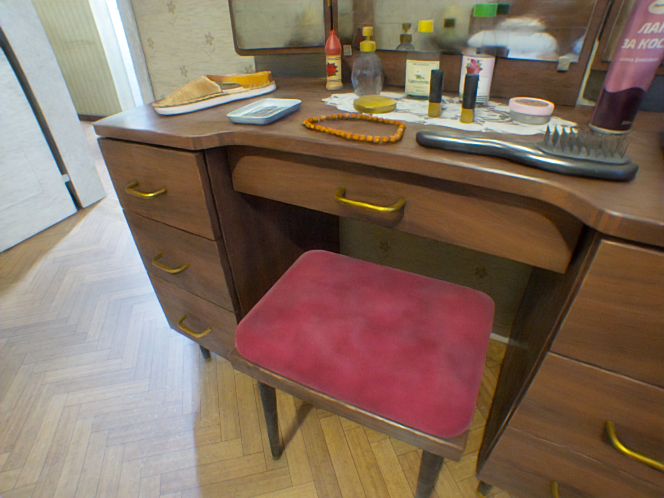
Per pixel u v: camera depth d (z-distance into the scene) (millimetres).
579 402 403
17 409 921
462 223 432
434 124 484
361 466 788
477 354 497
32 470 788
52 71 1620
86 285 1372
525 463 513
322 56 807
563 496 509
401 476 763
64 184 1798
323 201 525
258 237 715
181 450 829
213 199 588
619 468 425
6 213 1580
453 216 433
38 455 817
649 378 342
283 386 550
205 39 941
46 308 1266
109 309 1254
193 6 901
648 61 393
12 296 1331
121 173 662
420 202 446
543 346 414
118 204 1956
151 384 991
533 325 542
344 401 503
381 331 524
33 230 1708
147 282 1375
